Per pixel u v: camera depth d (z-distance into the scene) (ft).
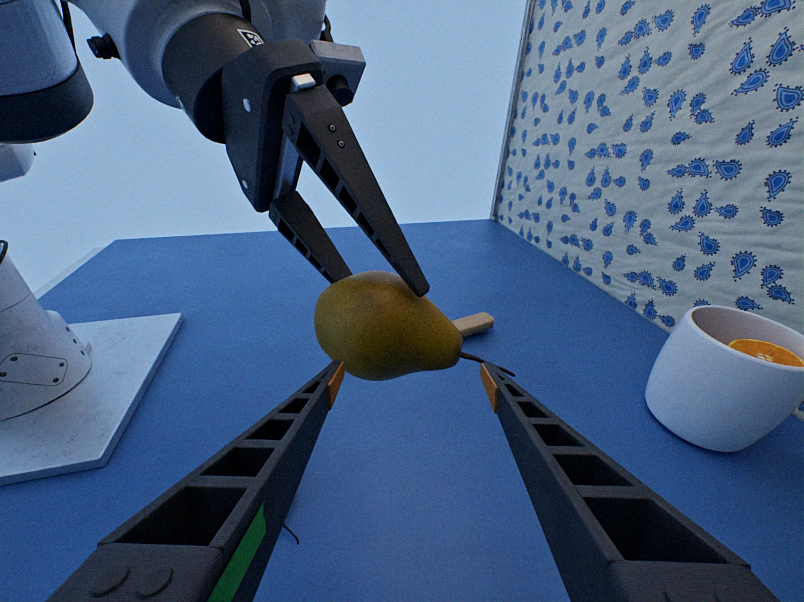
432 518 1.201
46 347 1.515
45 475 1.280
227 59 0.543
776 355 1.355
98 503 1.214
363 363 0.539
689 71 1.951
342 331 0.532
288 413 0.333
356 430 1.510
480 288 2.684
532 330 2.209
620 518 0.224
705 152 1.914
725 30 1.768
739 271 1.814
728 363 1.258
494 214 4.212
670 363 1.465
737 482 1.349
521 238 3.695
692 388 1.374
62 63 0.687
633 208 2.383
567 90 2.870
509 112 3.615
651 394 1.588
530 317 2.342
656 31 2.109
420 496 1.267
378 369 0.547
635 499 0.220
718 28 1.796
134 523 0.199
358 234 3.663
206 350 1.949
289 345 2.009
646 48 2.180
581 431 1.538
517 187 3.717
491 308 2.430
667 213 2.155
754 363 1.206
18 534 1.123
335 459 1.386
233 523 0.199
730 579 0.165
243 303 2.396
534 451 0.280
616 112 2.437
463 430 1.525
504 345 2.065
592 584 0.190
